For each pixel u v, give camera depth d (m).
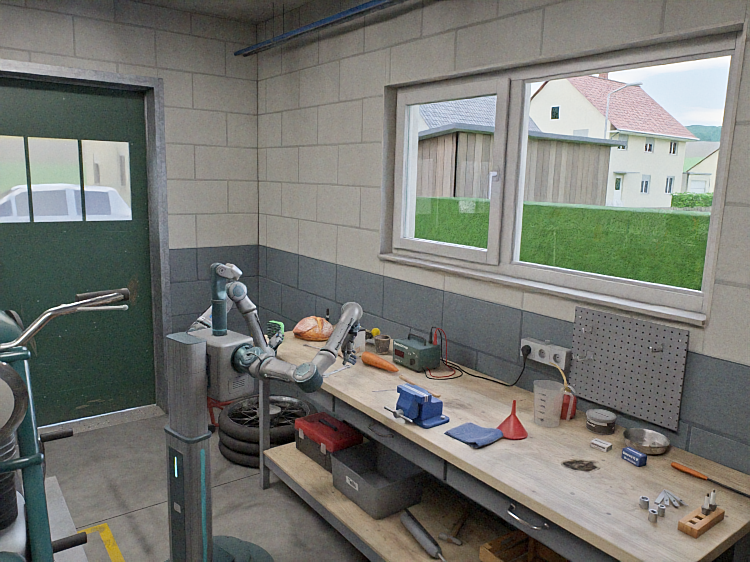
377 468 3.128
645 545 1.481
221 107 4.284
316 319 3.249
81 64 3.706
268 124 4.330
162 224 4.154
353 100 3.440
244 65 4.339
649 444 2.031
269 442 3.346
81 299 1.393
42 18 3.544
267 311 4.601
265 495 3.317
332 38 3.562
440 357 2.994
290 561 2.757
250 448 3.583
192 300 4.380
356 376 2.674
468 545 2.517
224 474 3.535
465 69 2.698
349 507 2.781
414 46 2.973
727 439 1.909
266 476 3.369
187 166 4.203
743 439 1.869
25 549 1.460
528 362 2.546
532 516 1.765
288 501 3.262
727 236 1.858
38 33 3.544
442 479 2.086
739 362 1.862
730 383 1.887
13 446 1.441
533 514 1.761
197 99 4.171
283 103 4.123
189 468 2.289
